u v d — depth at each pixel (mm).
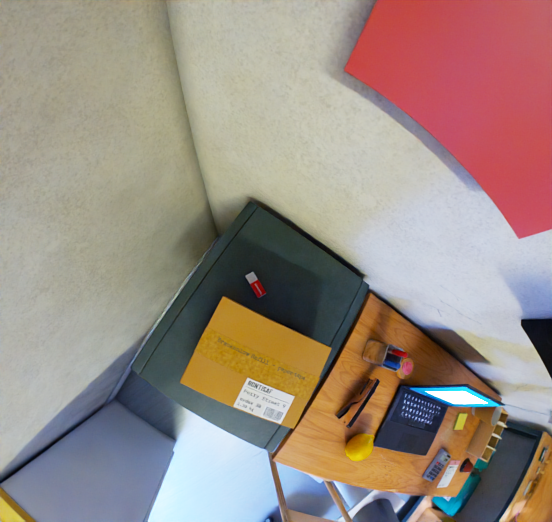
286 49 173
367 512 502
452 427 532
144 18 150
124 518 354
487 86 64
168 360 402
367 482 446
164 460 770
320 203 403
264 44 177
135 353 969
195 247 962
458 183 189
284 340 349
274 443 395
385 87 109
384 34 78
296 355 347
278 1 124
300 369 342
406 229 313
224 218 852
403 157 214
